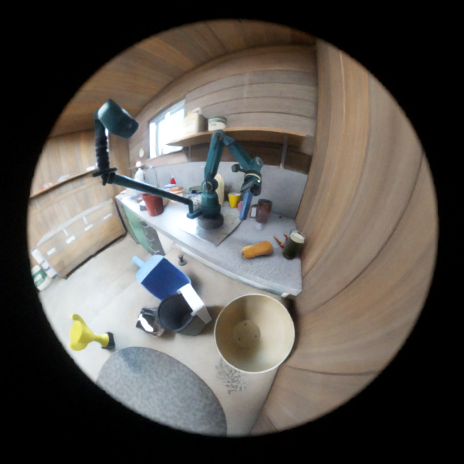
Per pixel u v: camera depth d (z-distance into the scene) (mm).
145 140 1032
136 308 213
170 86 470
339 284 129
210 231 511
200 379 94
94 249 939
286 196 708
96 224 952
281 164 618
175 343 167
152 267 271
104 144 80
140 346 120
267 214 598
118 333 116
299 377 58
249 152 671
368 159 80
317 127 359
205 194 473
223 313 203
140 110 739
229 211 756
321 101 221
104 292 627
